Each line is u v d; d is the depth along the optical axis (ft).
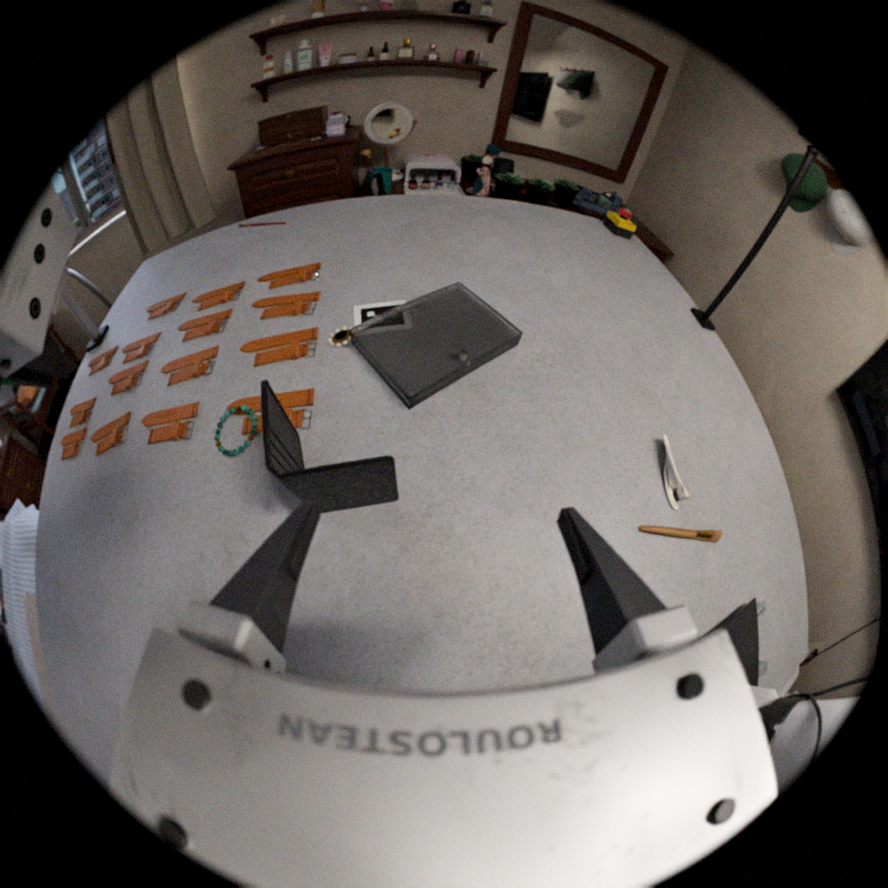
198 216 2.460
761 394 2.469
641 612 0.229
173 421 1.021
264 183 2.138
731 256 2.308
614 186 3.552
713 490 1.165
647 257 2.125
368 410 1.138
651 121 2.096
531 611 0.904
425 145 2.957
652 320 1.638
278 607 0.256
